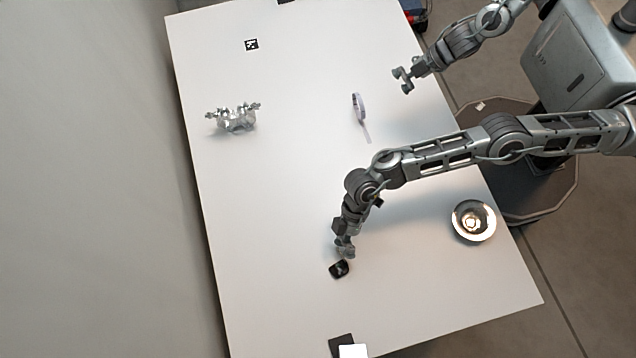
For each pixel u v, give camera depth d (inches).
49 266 18.09
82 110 26.10
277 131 47.56
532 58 46.31
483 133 35.12
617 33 37.15
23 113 19.59
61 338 17.48
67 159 22.39
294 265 41.75
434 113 47.92
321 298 40.48
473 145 34.58
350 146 46.61
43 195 19.20
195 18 54.13
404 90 42.43
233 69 50.96
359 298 40.39
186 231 42.15
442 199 43.98
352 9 54.04
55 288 18.05
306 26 53.19
